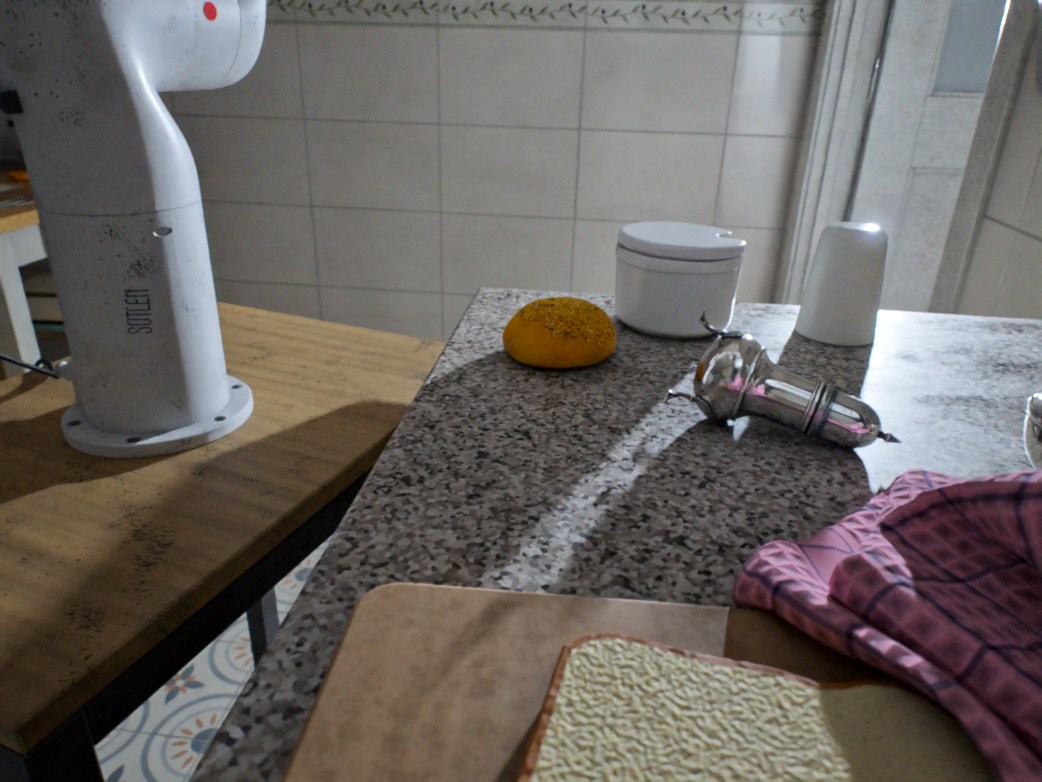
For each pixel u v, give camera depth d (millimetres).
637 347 516
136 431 494
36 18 386
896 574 230
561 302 485
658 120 2043
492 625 238
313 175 2221
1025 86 933
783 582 242
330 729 200
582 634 236
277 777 205
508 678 218
